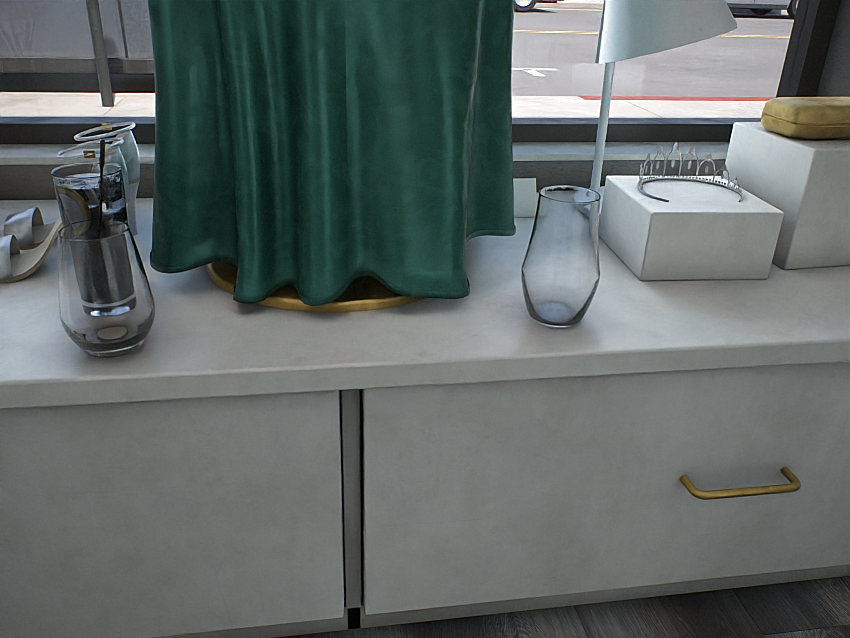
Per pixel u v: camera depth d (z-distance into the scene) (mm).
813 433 854
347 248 774
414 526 820
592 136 1338
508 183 889
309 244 753
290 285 801
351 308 801
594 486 836
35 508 730
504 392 759
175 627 829
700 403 807
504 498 823
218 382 684
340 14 689
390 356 715
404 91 733
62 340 723
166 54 722
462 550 847
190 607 820
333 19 687
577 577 898
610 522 865
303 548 808
